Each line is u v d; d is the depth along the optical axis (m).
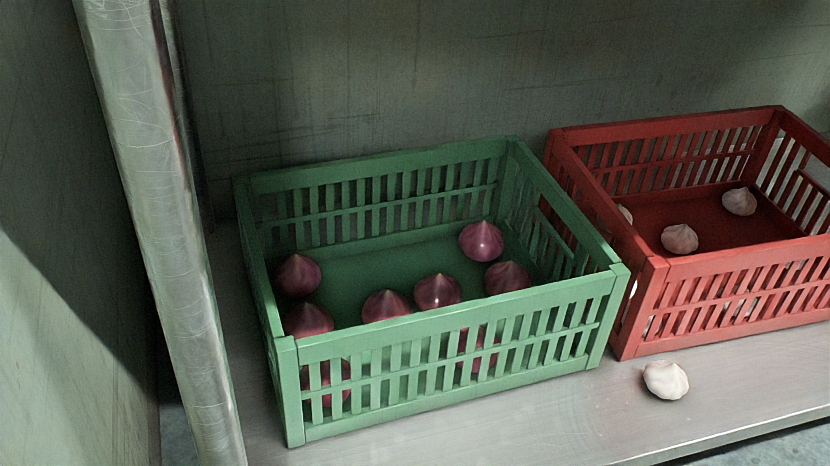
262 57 0.966
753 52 1.232
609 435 0.812
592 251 0.827
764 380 0.886
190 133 0.928
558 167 0.997
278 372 0.689
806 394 0.872
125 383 0.795
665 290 0.826
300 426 0.755
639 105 1.233
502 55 1.081
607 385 0.868
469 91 1.106
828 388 0.881
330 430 0.780
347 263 1.005
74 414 0.549
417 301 0.918
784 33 1.225
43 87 0.627
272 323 0.693
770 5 1.175
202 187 0.990
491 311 0.737
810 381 0.888
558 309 0.783
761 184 1.218
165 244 0.402
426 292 0.911
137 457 0.794
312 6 0.941
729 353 0.918
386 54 1.020
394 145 1.130
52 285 0.547
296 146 1.076
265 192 0.896
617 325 0.894
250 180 0.877
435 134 1.140
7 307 0.432
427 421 0.815
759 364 0.906
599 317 0.824
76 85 0.793
